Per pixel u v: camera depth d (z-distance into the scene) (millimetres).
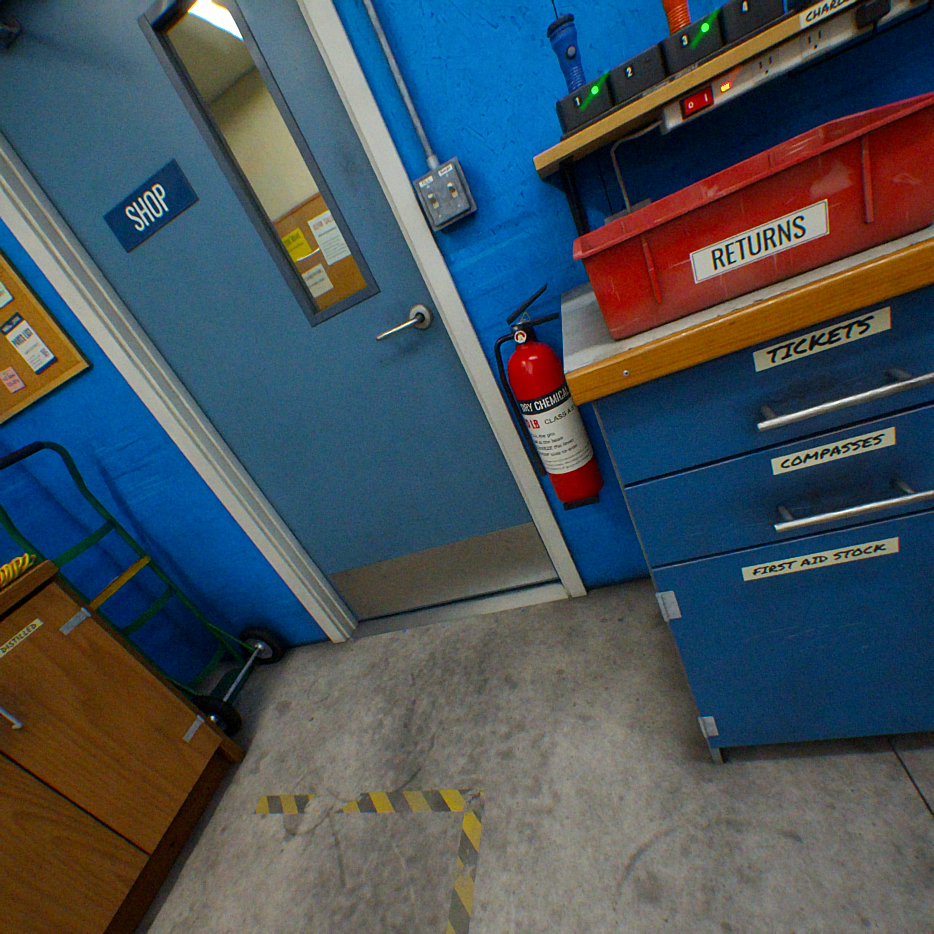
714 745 883
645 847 880
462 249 1053
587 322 723
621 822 932
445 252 1063
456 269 1078
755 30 632
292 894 1091
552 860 928
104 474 1636
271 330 1319
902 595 640
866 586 643
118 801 1180
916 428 524
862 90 802
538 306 1088
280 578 1754
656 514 643
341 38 880
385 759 1304
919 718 755
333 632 1841
